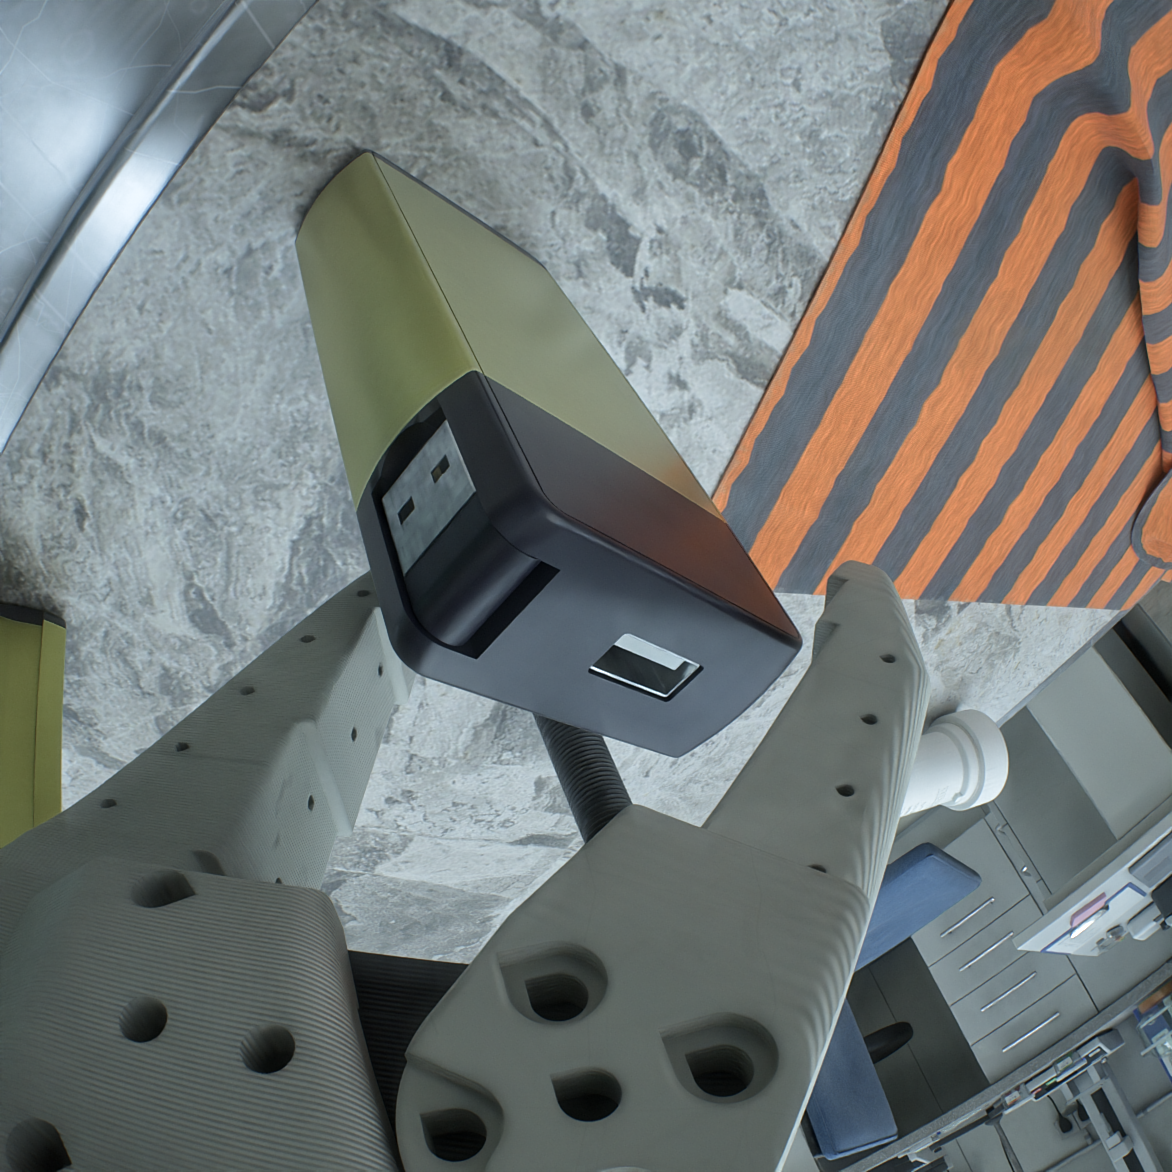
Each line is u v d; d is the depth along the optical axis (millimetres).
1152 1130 2332
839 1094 1755
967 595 320
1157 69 182
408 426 99
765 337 214
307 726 89
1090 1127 2492
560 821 333
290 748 87
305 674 95
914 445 255
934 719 382
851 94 173
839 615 98
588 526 87
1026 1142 2624
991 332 234
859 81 171
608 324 198
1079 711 1610
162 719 234
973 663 360
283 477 197
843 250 201
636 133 168
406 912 345
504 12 142
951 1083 2911
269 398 183
